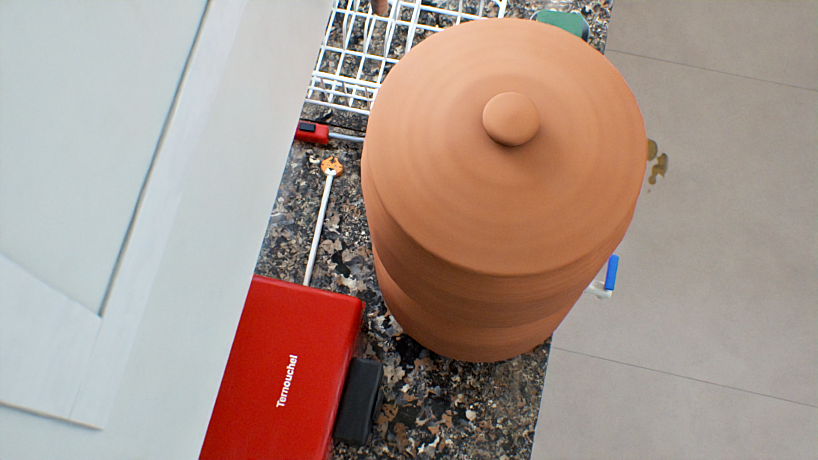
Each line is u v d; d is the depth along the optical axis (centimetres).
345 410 104.6
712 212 214.1
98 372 34.5
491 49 77.4
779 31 229.9
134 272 35.9
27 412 29.9
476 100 74.6
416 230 73.2
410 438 111.1
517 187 72.3
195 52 37.6
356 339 108.3
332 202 121.4
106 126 31.2
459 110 74.4
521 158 72.7
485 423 111.6
